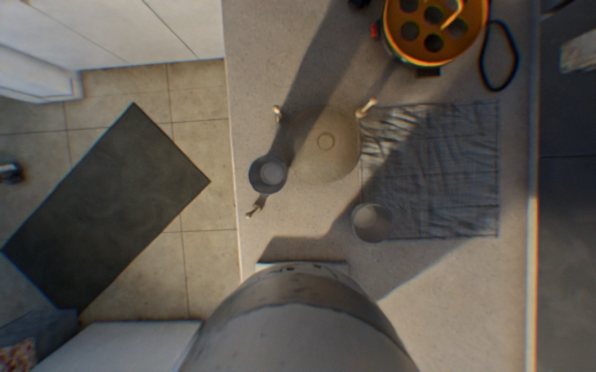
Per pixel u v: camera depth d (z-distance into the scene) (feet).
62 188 5.106
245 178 1.909
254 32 1.822
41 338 4.446
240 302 0.277
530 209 1.786
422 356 1.941
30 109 5.026
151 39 3.703
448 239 1.857
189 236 5.049
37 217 5.185
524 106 1.759
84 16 3.083
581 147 0.466
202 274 5.096
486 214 1.828
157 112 4.888
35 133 5.060
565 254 0.505
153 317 5.229
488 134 1.783
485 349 1.909
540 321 0.568
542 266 0.556
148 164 4.966
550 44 0.512
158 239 5.090
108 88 4.905
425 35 1.562
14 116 5.056
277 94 1.847
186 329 4.875
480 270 1.865
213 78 4.777
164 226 5.048
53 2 2.807
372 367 0.179
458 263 1.870
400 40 1.572
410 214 1.857
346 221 1.892
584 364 0.481
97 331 4.977
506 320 1.883
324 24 1.791
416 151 1.821
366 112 1.735
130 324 5.145
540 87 0.538
